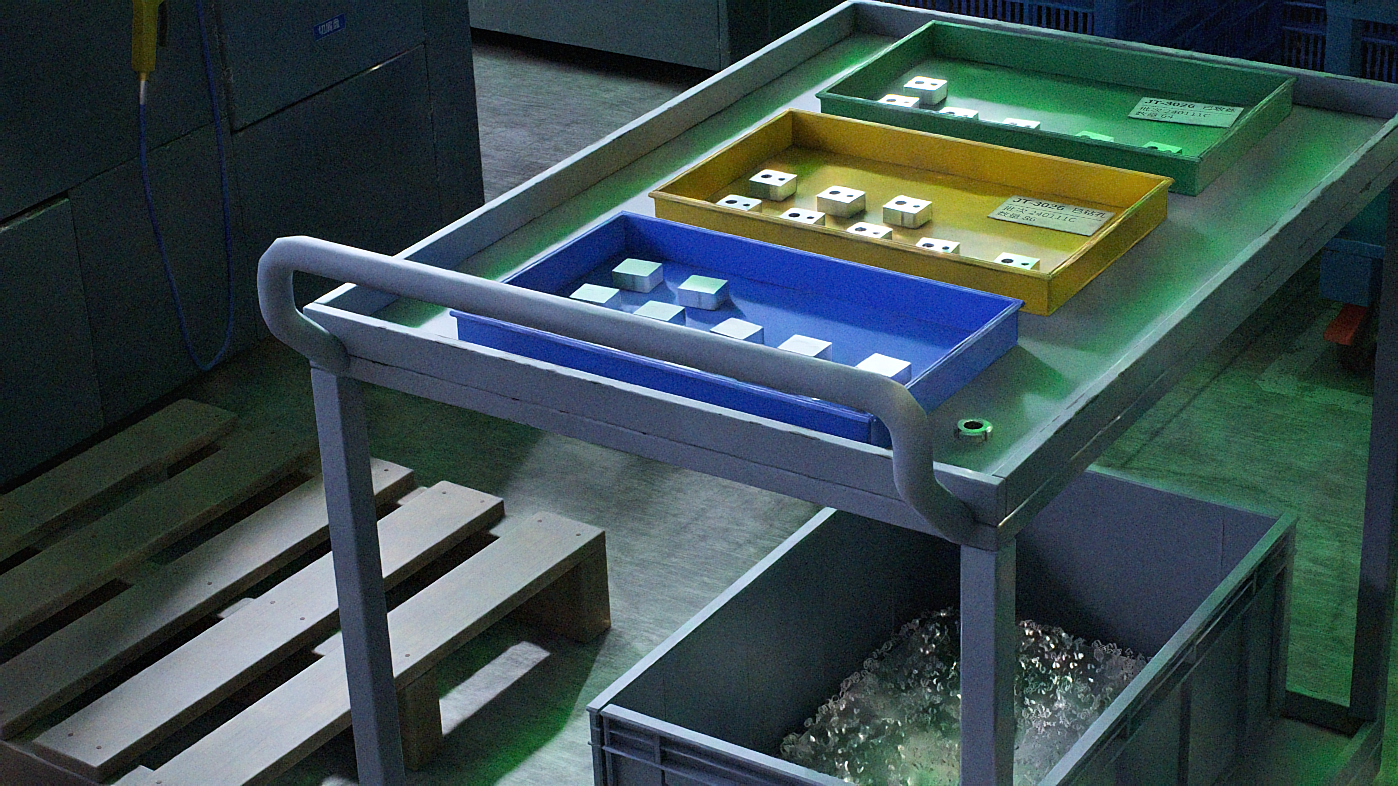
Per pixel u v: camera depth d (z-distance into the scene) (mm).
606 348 1906
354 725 2166
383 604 2123
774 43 2490
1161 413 3599
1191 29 3783
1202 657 2383
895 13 2568
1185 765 2422
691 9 4681
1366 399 3609
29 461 3445
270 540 3127
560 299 1778
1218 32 3889
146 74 3319
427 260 2103
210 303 3681
